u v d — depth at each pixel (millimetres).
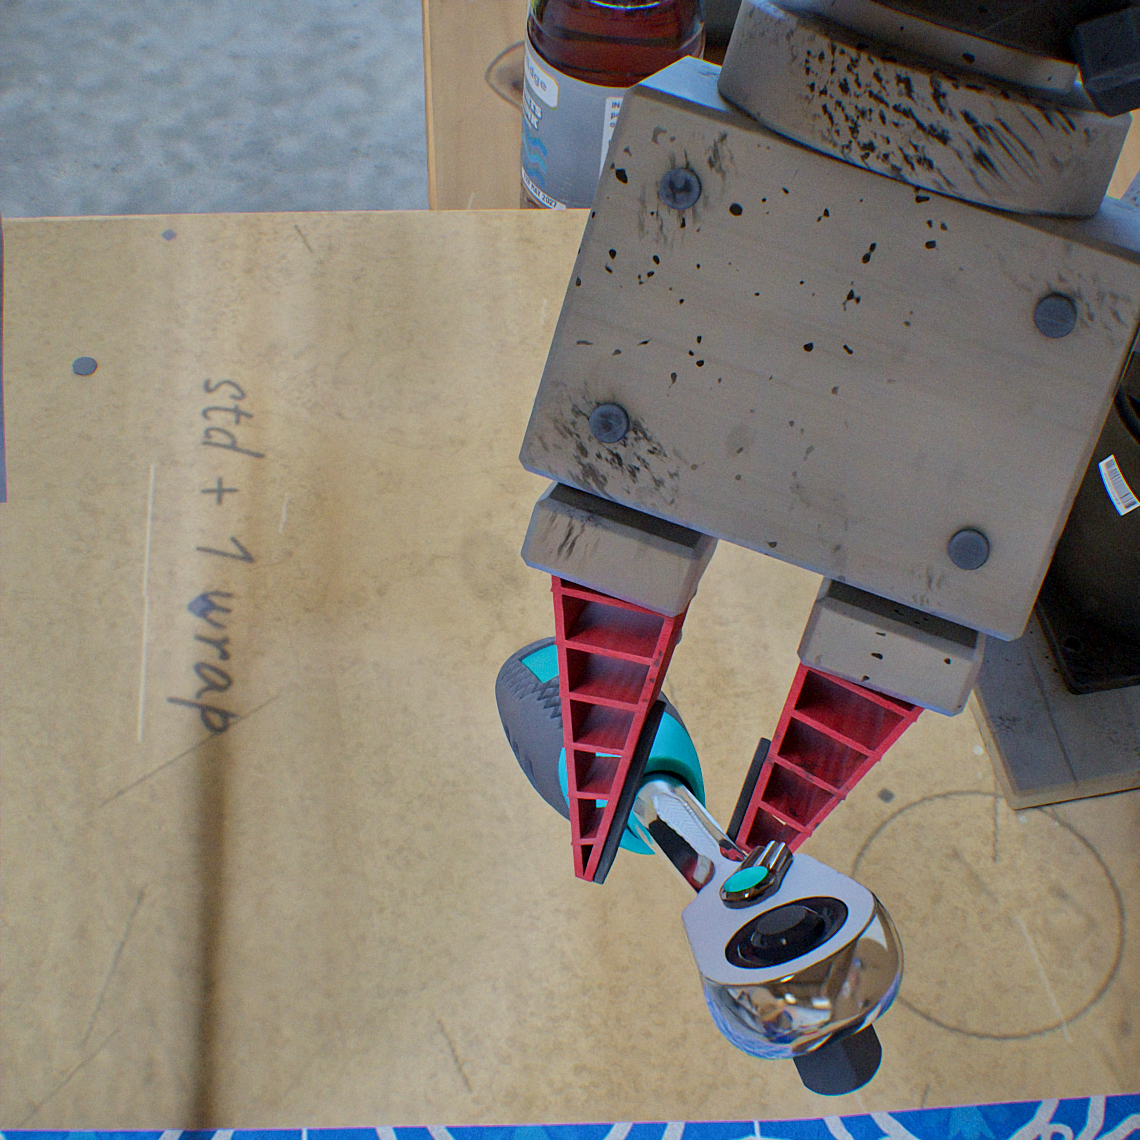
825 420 322
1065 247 305
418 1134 567
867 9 306
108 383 723
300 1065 582
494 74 1054
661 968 605
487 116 1035
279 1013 591
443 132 1027
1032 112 297
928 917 618
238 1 2246
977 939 615
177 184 2076
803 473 325
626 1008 597
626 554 342
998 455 318
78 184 2071
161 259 758
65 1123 568
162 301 746
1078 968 610
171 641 662
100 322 739
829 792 360
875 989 299
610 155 317
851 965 297
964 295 311
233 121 2134
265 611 670
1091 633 662
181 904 609
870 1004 299
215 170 2090
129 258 758
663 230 318
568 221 779
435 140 1023
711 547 358
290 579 678
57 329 736
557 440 332
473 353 739
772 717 656
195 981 595
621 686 364
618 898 617
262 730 645
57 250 759
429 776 638
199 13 2232
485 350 740
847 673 340
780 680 665
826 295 316
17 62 2175
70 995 590
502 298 755
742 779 643
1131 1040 598
